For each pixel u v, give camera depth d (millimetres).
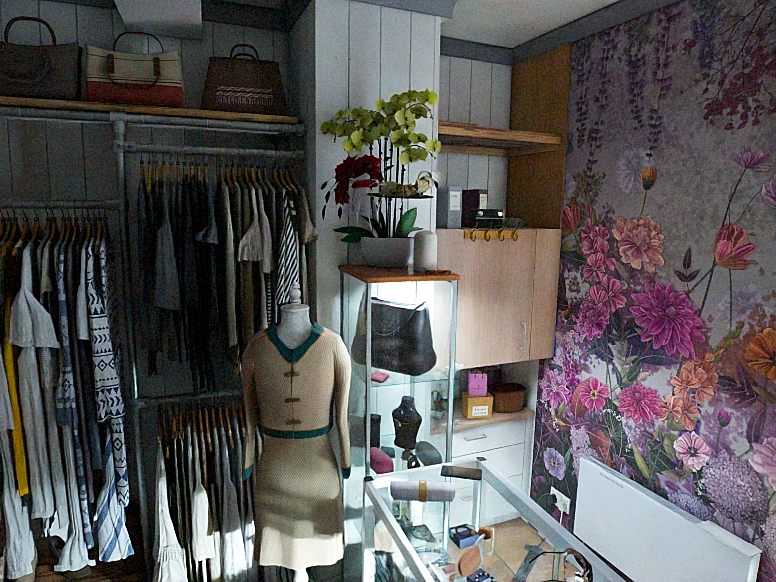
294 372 1749
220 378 2551
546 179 2737
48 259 1755
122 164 1957
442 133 2348
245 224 1948
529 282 2634
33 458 1772
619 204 2313
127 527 2349
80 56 1982
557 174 2657
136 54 1991
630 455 2317
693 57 1938
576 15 2359
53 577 2198
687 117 1979
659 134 2100
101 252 1817
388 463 1973
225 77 2137
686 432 2049
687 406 2041
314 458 1849
